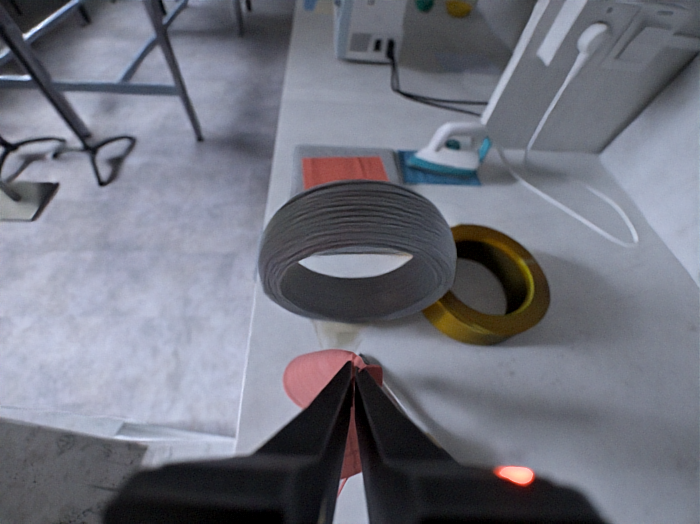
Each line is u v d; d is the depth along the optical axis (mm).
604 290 422
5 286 1102
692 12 402
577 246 465
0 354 970
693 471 300
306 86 669
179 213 1369
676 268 457
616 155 570
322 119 600
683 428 324
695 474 299
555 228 483
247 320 1112
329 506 74
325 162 506
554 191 536
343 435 92
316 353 197
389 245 214
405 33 899
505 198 513
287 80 677
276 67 2227
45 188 1371
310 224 209
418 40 876
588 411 327
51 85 1364
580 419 321
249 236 1328
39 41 2189
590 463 298
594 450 305
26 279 1125
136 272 1182
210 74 2093
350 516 261
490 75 784
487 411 319
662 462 303
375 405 84
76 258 1194
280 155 526
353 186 219
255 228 1356
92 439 277
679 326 398
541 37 427
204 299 1143
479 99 704
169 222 1334
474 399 325
